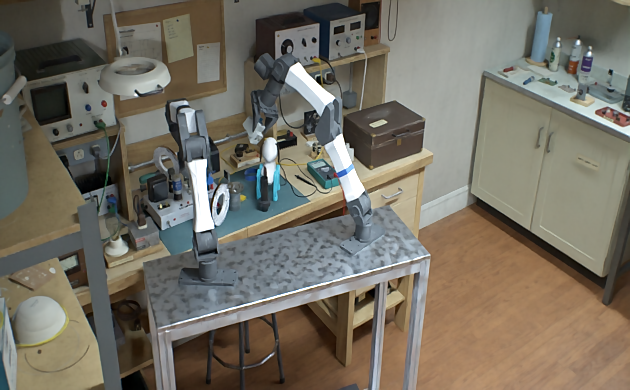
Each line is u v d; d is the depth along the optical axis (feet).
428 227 13.918
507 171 13.404
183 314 6.408
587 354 10.858
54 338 4.578
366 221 7.374
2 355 3.855
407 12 11.442
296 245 7.444
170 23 8.680
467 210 14.542
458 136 13.651
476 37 12.883
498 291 12.178
